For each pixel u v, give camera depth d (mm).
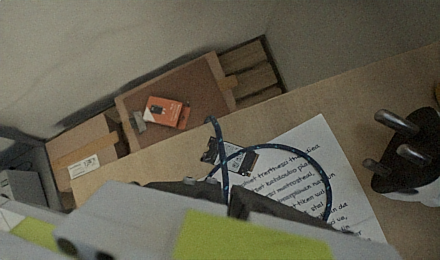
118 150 782
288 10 516
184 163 174
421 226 123
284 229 54
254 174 158
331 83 135
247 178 159
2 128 795
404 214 127
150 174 183
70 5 415
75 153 800
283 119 148
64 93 724
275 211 71
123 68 694
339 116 136
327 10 391
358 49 360
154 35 583
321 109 139
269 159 153
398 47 279
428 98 115
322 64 482
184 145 172
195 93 672
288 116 147
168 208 61
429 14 210
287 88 693
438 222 119
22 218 73
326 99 137
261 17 609
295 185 149
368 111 129
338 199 141
